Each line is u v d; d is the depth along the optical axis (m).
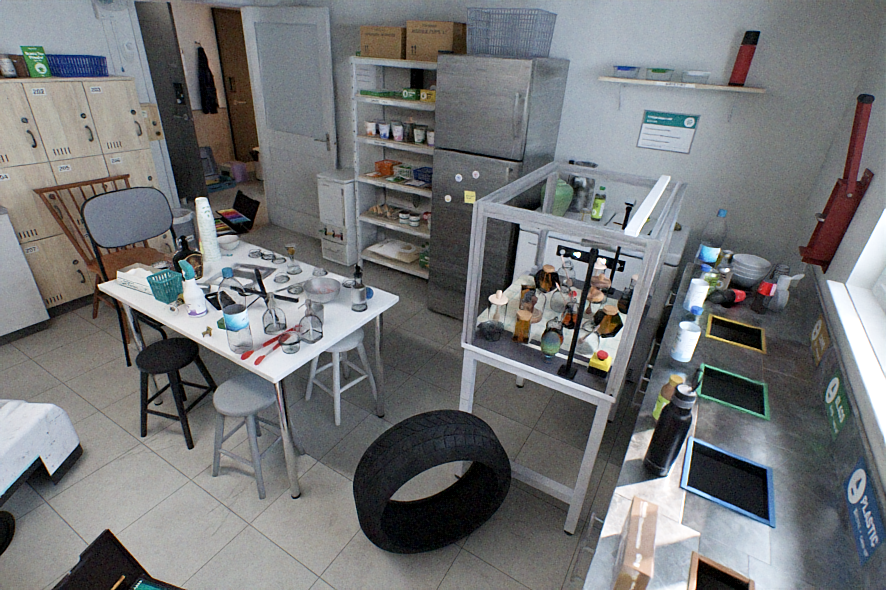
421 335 3.227
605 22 2.786
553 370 1.670
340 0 3.672
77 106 2.928
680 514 1.024
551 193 2.219
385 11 3.506
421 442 1.573
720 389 1.645
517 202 2.830
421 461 1.541
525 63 2.434
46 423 1.910
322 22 3.673
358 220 3.960
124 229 2.513
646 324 2.646
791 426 1.295
